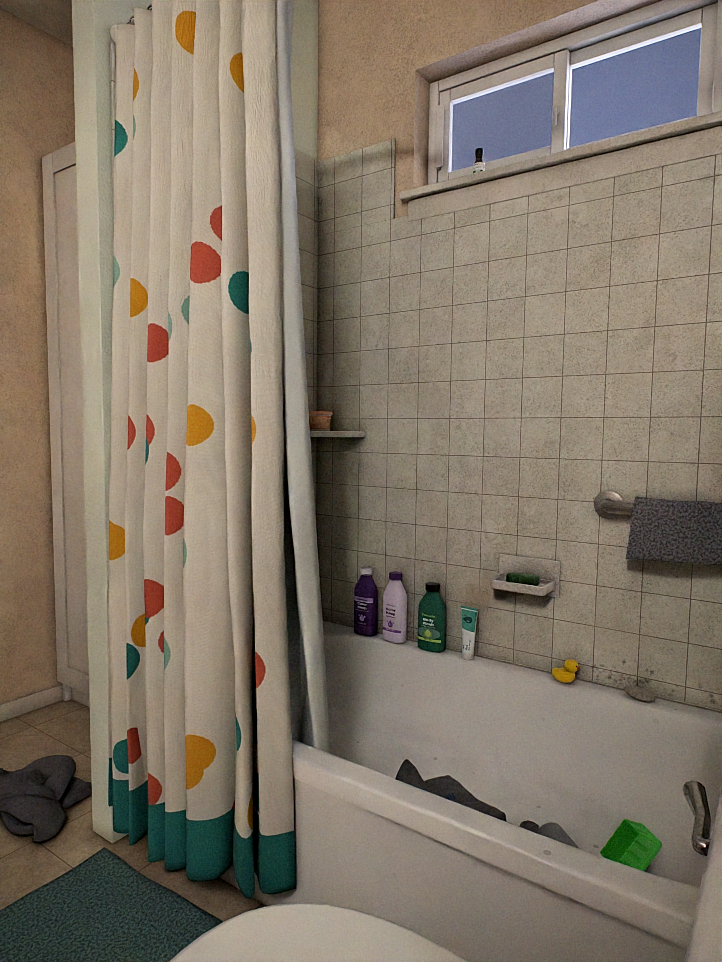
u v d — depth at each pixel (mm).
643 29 1569
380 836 1126
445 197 1776
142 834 1390
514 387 1694
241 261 1170
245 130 1169
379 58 1887
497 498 1742
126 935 1263
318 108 2030
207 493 1230
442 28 1763
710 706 1465
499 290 1702
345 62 1958
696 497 1455
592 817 1474
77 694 2360
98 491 1492
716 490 1431
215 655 1252
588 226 1558
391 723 1870
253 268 1126
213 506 1238
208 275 1205
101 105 1417
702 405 1437
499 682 1706
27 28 2144
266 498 1165
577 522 1618
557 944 944
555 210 1602
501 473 1731
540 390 1653
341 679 1962
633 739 1504
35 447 2249
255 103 1112
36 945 1235
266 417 1154
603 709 1548
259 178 1121
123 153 1331
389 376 1923
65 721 2203
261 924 756
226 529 1257
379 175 1900
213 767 1260
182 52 1210
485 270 1722
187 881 1425
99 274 1438
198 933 1265
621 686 1579
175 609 1260
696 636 1473
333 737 1843
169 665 1263
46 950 1224
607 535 1577
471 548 1798
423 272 1833
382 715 1891
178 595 1262
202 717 1247
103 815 1566
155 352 1267
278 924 755
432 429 1848
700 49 1502
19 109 2138
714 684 1457
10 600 2207
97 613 1526
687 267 1437
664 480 1493
